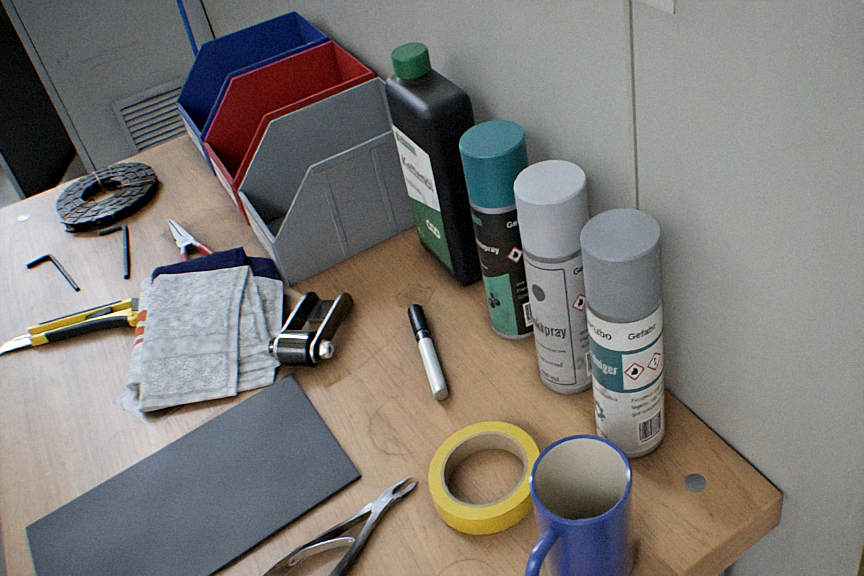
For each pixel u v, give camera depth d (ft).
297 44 4.350
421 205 3.007
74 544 2.367
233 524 2.351
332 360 2.845
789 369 1.988
